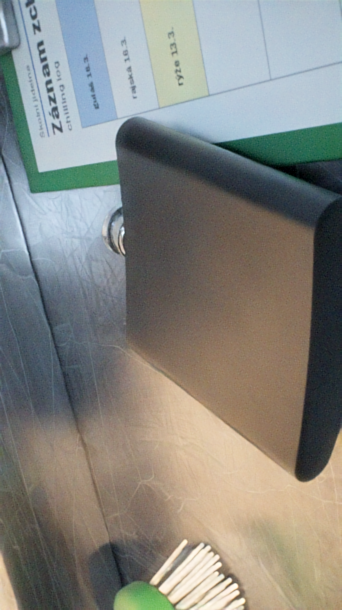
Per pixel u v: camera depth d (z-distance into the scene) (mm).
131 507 394
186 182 233
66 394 418
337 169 214
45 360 413
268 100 224
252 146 236
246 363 239
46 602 408
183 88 255
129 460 380
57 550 412
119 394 369
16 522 401
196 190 230
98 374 382
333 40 198
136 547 403
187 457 330
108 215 288
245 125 235
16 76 359
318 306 206
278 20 212
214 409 260
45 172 362
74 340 395
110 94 294
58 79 325
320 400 224
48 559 409
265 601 310
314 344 212
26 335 408
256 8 217
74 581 416
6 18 337
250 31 222
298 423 225
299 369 218
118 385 367
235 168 218
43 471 410
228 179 218
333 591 270
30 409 407
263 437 241
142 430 359
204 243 237
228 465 305
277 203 203
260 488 290
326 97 205
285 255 207
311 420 225
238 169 217
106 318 358
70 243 367
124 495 397
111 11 278
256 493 293
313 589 280
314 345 212
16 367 404
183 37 248
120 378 363
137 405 356
